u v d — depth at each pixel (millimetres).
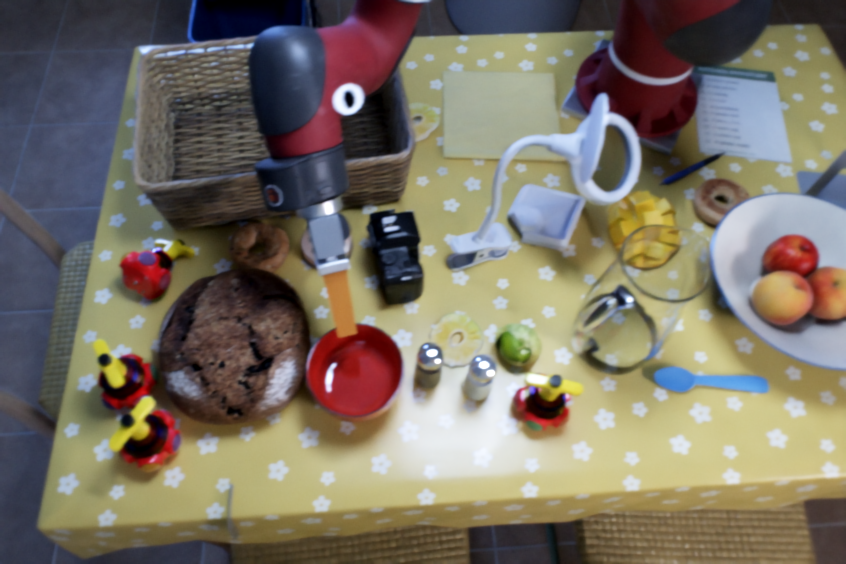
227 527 805
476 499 793
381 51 735
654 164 1059
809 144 1087
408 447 822
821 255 931
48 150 2000
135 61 1151
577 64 1170
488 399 855
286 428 830
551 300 930
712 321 919
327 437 826
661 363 886
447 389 861
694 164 1050
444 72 1148
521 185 1032
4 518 1470
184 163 1034
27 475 1518
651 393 864
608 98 1073
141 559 1434
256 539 865
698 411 853
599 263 963
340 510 784
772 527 1071
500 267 956
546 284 943
